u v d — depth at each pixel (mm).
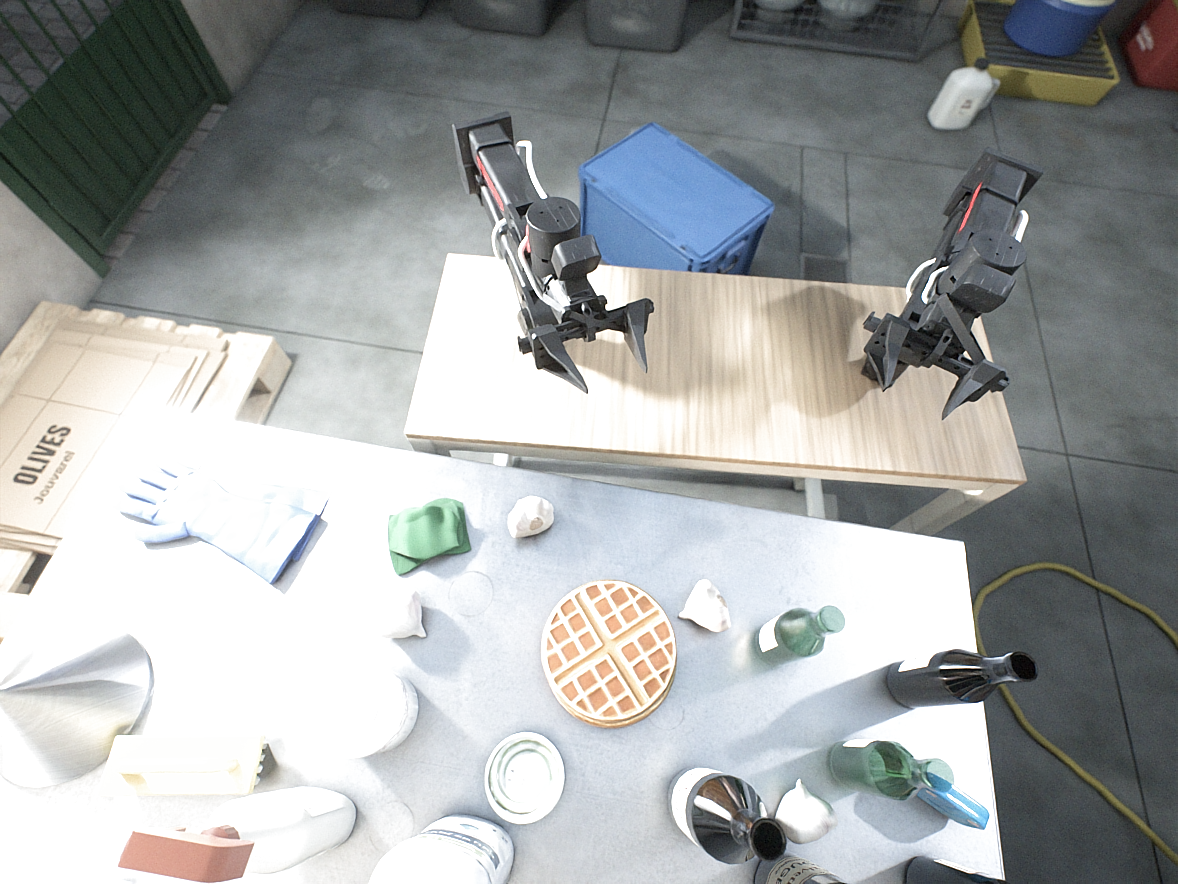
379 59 2795
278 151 2487
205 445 902
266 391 1935
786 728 749
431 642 783
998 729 1563
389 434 1902
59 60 2722
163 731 726
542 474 897
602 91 2737
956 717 761
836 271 2278
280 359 1944
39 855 667
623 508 876
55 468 1613
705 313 1029
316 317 2103
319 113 2605
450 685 759
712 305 1038
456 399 936
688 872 678
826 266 2299
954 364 678
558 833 691
